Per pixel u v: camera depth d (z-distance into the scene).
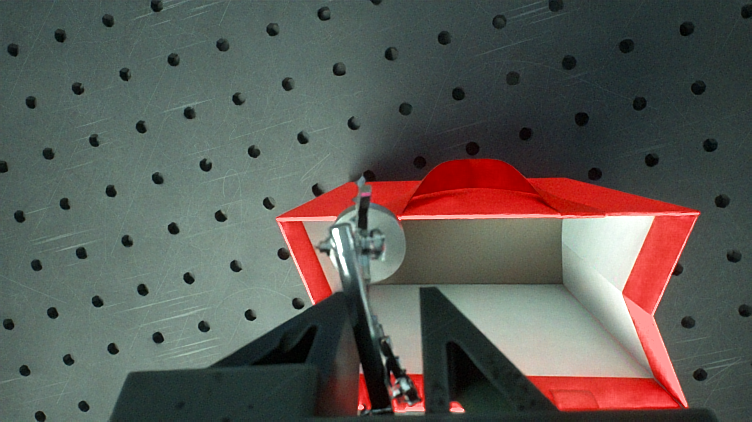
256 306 0.544
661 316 0.509
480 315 0.427
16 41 0.533
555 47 0.489
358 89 0.509
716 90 0.481
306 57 0.510
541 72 0.492
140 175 0.539
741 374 0.509
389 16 0.499
